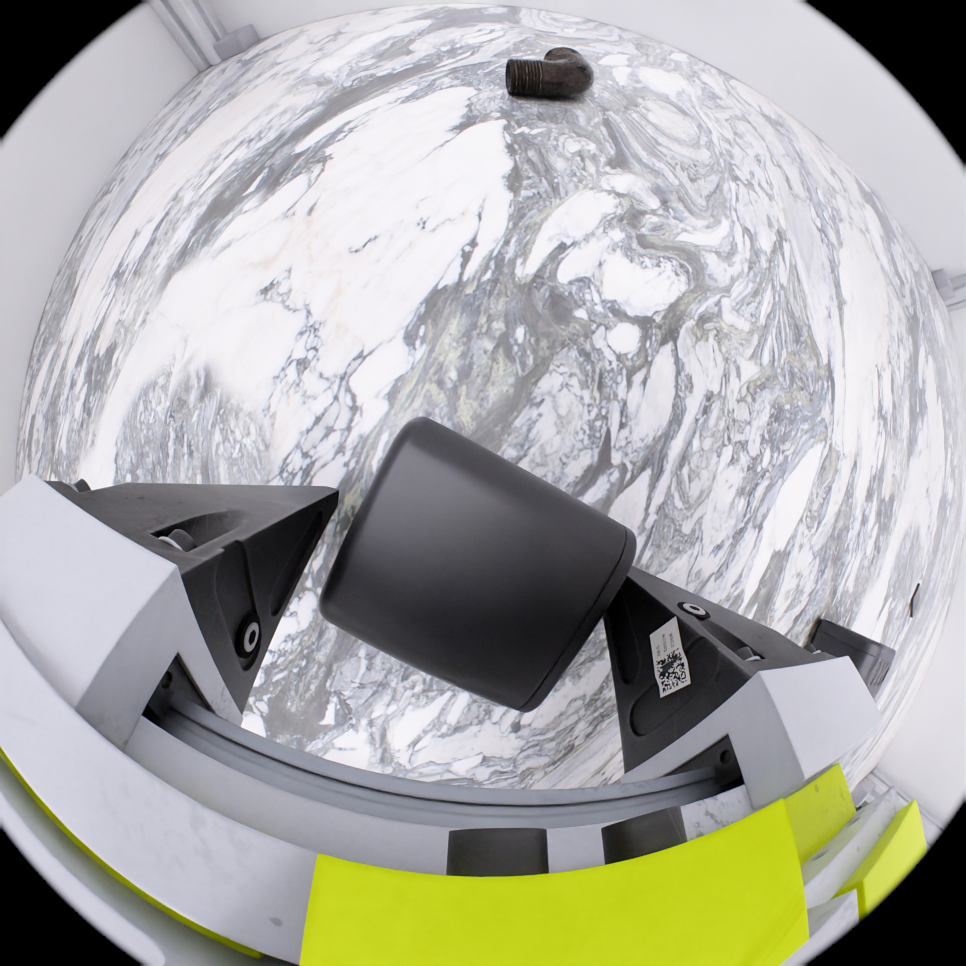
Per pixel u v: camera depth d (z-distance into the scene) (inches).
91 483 4.80
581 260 4.71
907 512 4.95
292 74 4.32
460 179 4.63
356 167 4.60
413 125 4.55
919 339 4.70
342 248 4.68
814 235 4.62
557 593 2.75
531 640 2.77
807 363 4.78
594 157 4.60
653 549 4.89
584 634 2.77
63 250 4.19
